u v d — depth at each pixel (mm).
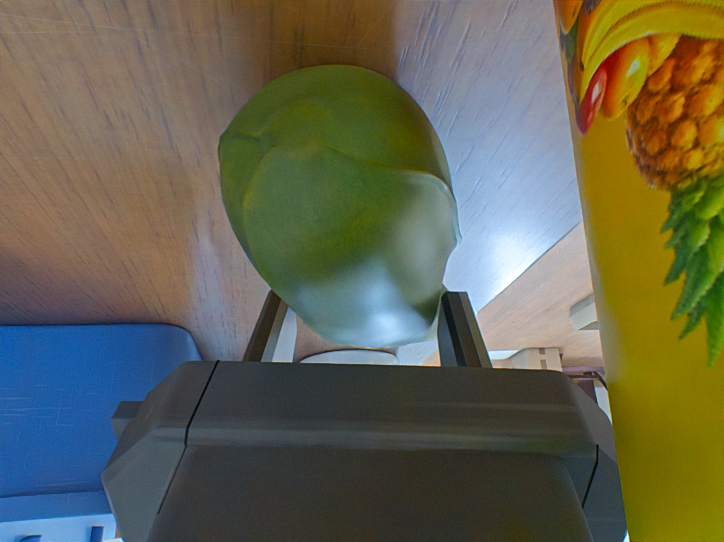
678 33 56
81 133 168
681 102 54
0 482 294
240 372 134
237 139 125
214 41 137
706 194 51
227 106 160
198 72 147
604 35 67
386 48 142
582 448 117
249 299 312
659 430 54
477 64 150
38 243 234
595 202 69
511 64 150
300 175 116
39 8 126
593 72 70
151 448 120
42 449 303
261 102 127
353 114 117
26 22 130
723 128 50
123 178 192
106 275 269
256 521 104
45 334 329
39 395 314
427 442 118
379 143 116
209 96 156
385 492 109
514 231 248
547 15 135
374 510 106
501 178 205
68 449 305
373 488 110
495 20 136
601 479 121
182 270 269
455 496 109
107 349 330
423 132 125
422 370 135
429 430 119
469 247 262
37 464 300
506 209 228
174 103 158
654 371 55
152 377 327
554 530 103
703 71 53
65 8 126
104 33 133
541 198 221
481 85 157
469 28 138
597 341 4420
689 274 51
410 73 151
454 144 183
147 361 330
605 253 66
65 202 204
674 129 55
